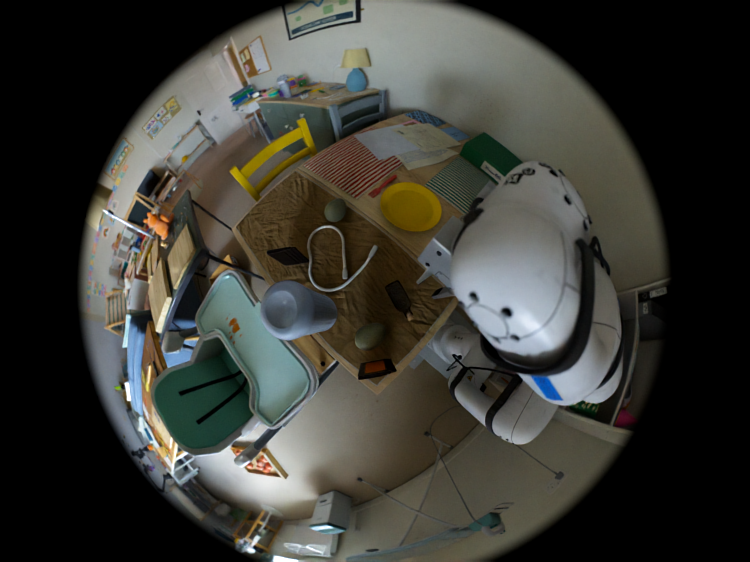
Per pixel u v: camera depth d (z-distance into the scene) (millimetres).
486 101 349
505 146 498
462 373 305
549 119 188
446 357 500
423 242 464
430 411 1038
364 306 431
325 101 558
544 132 264
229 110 1163
